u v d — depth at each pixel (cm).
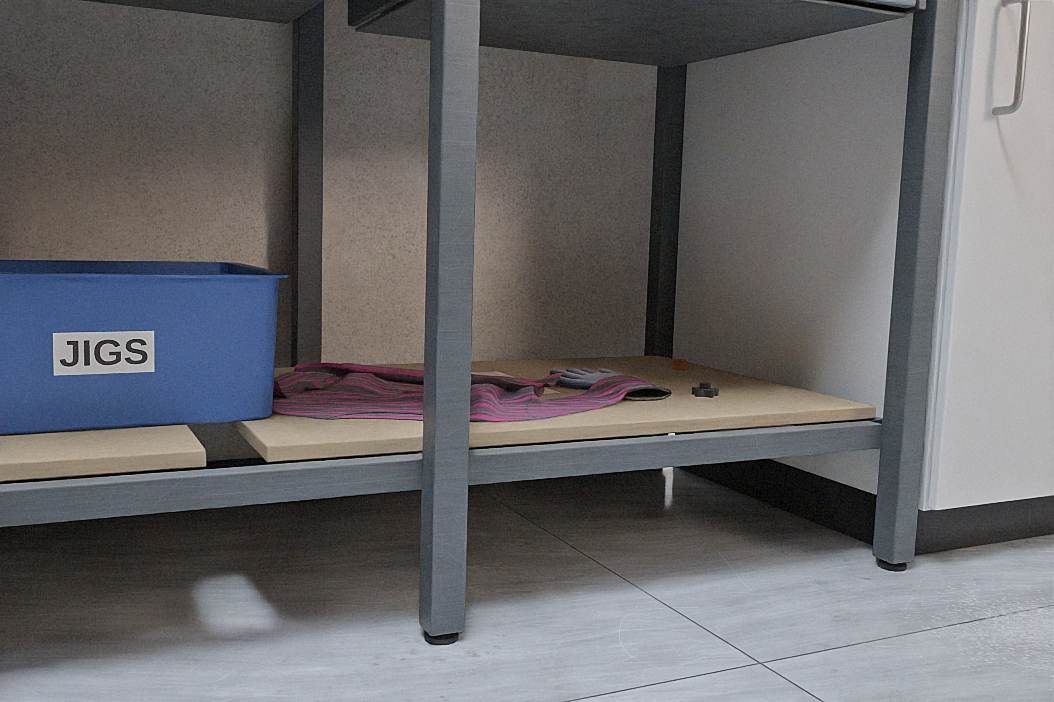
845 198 153.2
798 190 162.5
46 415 108.2
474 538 148.9
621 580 133.3
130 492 98.1
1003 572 141.4
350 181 167.6
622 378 148.0
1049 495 149.9
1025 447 146.2
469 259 106.6
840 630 118.9
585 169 186.2
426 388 109.4
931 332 137.0
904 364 136.6
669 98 185.1
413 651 109.3
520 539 149.2
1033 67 137.4
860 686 104.4
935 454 139.6
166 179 155.2
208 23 155.1
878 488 141.3
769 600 127.8
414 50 169.5
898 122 143.6
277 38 159.7
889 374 139.0
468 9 103.2
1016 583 137.1
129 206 153.4
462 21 103.1
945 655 112.8
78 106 148.7
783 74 164.9
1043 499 158.2
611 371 159.4
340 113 165.5
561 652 110.3
